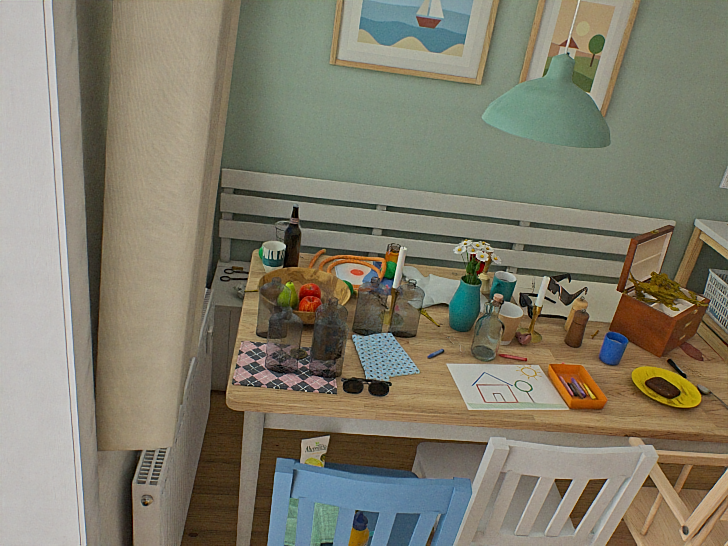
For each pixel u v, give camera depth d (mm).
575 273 3102
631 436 1761
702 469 2799
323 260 2364
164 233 1017
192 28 890
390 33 2533
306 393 1677
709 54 2672
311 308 1953
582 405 1784
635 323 2149
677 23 2606
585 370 1912
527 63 2614
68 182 867
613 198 2937
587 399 1832
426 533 1330
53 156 835
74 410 1018
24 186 849
